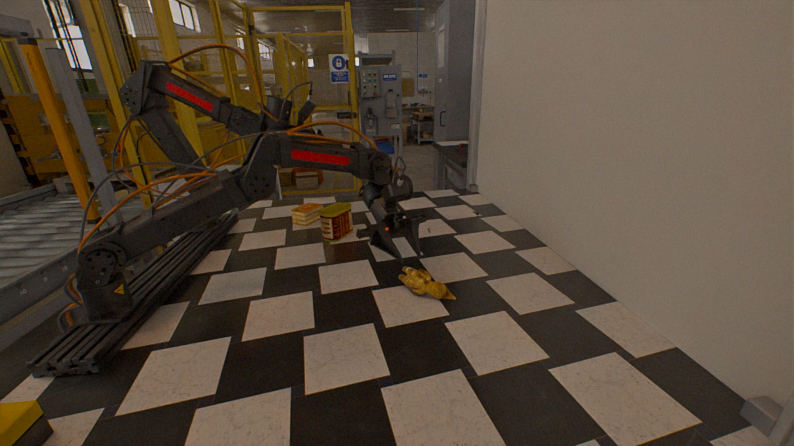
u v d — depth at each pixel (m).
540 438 0.373
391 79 3.638
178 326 0.578
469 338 0.527
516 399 0.421
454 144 2.470
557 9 0.727
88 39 4.180
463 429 0.385
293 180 5.042
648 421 0.388
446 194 1.279
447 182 2.307
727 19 0.401
